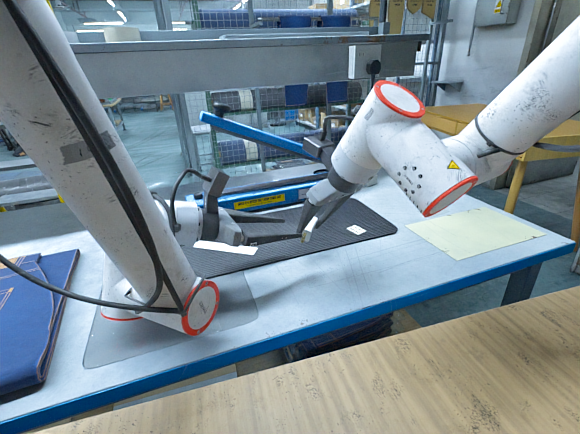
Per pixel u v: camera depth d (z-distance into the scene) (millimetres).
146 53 759
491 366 449
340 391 425
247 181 1157
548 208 2590
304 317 541
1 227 903
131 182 328
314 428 384
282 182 952
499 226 786
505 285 1775
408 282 611
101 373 459
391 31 2756
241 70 845
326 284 616
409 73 1019
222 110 800
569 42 325
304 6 5942
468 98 3042
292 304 571
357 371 451
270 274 653
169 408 414
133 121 7515
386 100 417
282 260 693
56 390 438
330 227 813
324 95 3075
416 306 1658
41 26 238
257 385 438
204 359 476
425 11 2789
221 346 493
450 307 1641
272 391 429
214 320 543
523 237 736
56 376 458
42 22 239
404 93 452
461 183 375
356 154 476
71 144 273
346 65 938
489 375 436
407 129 414
